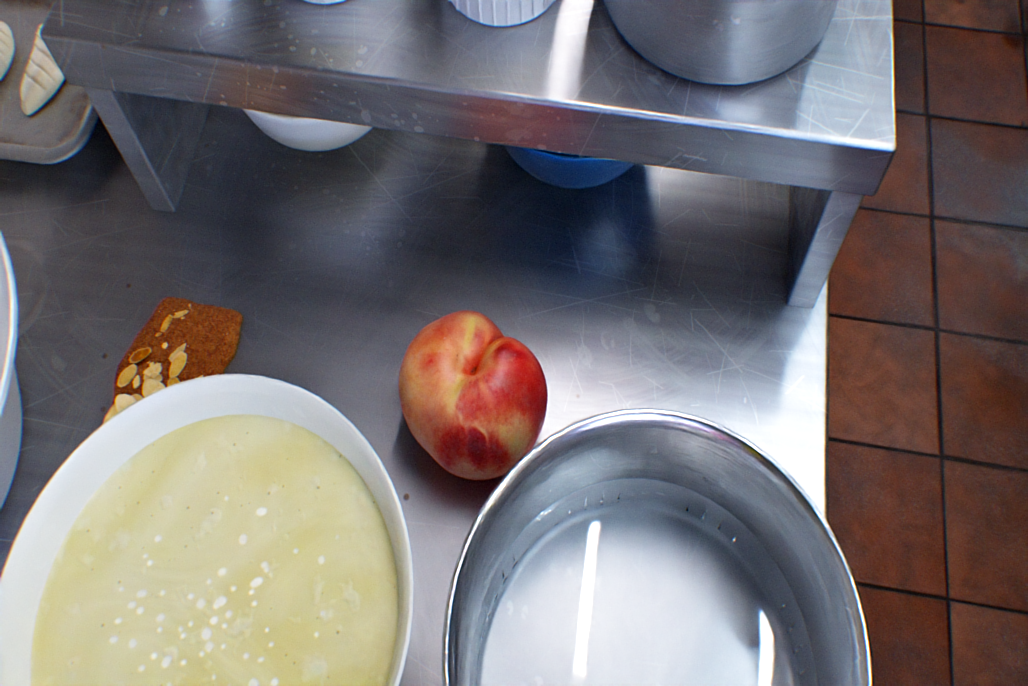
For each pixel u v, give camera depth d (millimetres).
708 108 519
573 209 692
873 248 1723
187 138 704
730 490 524
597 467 533
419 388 561
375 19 550
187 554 518
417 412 566
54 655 498
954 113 1838
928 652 1439
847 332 1658
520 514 519
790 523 491
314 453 540
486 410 548
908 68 1885
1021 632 1447
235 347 652
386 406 634
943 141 1813
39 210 703
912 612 1463
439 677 564
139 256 685
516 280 670
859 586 1481
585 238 682
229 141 725
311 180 708
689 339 648
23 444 629
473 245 682
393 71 534
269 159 717
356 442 519
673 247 678
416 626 576
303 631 500
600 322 655
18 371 651
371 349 651
